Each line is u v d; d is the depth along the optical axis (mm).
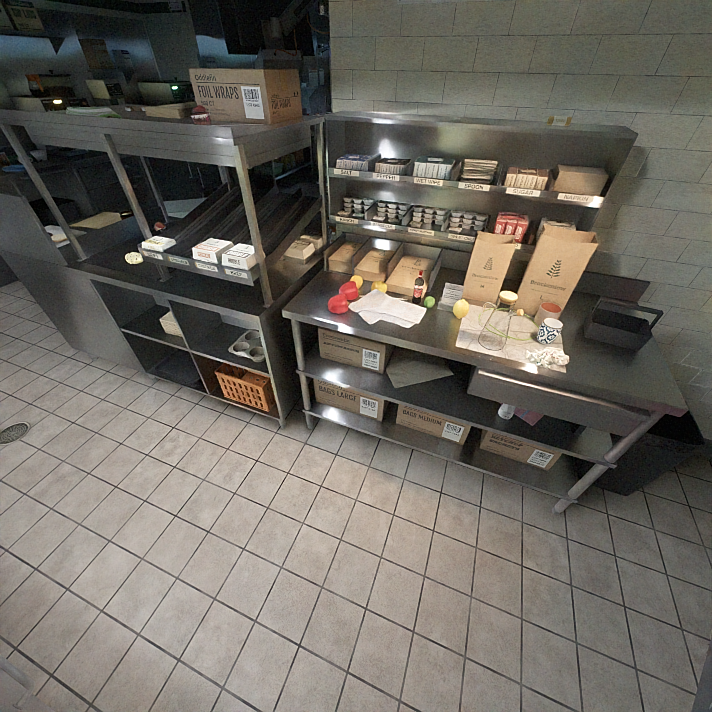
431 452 1702
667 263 1399
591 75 1140
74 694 1175
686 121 1127
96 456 1882
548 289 1322
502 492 1750
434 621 1340
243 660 1247
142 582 1430
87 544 1539
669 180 1235
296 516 1645
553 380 1140
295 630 1314
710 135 1127
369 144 1526
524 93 1231
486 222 1551
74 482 1765
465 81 1271
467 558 1513
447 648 1279
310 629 1317
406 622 1337
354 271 1612
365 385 1605
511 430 1416
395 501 1707
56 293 1924
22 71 3504
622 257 1445
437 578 1453
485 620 1345
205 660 1245
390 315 1359
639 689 1201
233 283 1586
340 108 1484
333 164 1508
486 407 1510
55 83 3777
